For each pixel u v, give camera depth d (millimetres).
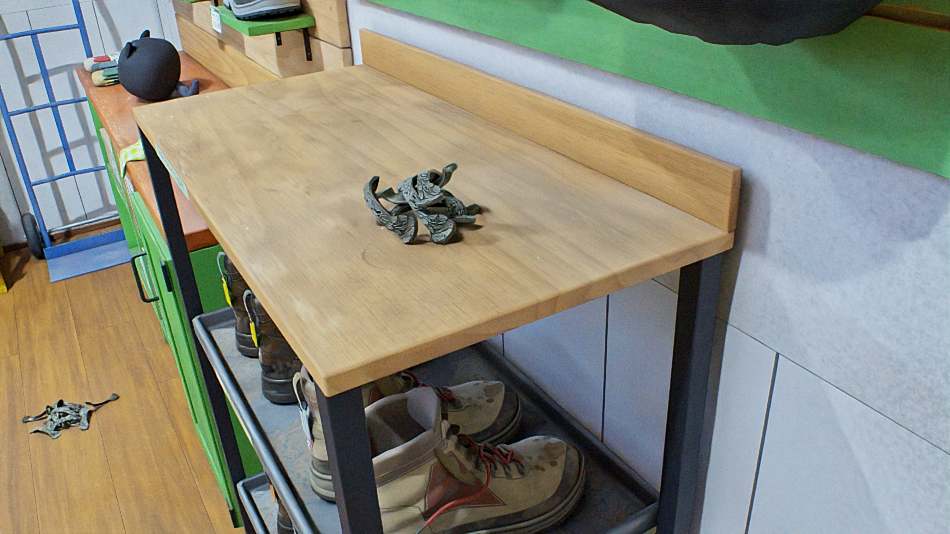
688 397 788
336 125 1046
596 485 975
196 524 1860
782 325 713
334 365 552
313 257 703
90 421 2230
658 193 773
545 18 863
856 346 646
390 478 784
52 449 2126
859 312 634
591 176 840
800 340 699
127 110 2178
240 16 1504
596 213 756
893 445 639
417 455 779
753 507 819
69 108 3198
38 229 3196
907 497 640
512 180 841
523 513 890
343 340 580
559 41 853
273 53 1825
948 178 516
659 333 878
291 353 1122
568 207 772
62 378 2428
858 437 670
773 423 758
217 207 817
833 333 663
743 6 441
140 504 1926
